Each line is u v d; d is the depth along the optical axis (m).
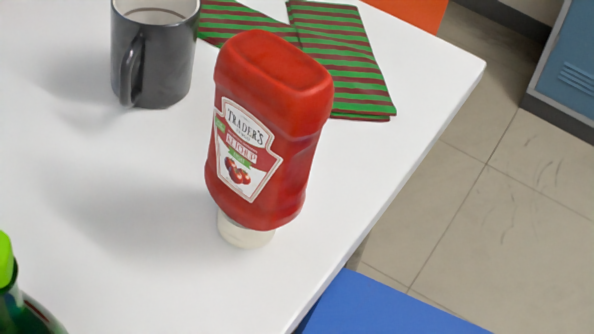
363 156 0.670
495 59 2.255
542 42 2.379
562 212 1.776
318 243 0.583
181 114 0.668
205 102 0.687
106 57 0.712
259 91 0.460
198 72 0.719
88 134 0.627
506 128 1.994
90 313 0.494
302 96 0.451
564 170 1.904
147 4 0.669
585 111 1.946
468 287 1.543
